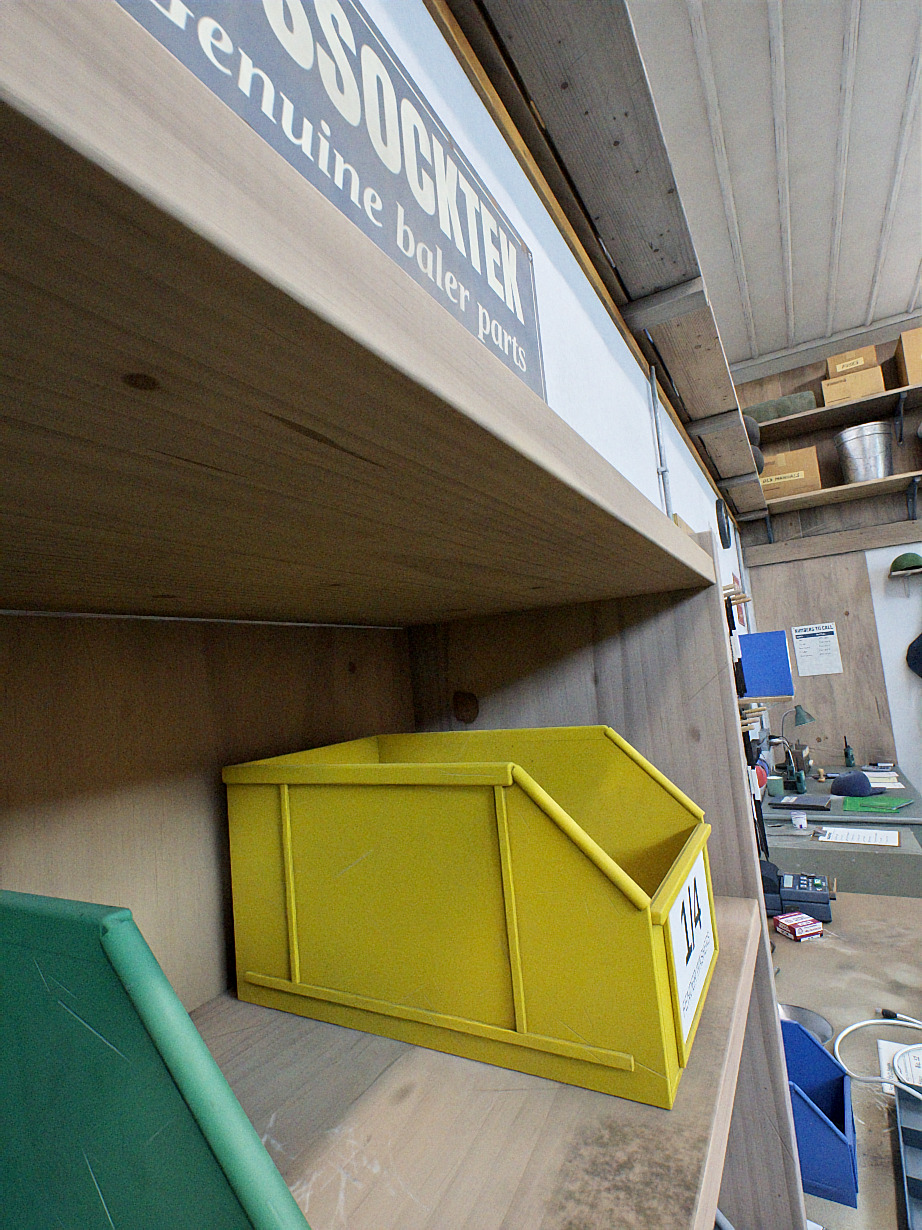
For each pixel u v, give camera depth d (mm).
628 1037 232
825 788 3426
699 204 2900
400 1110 236
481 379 121
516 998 252
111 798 306
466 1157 210
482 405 120
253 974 326
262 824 330
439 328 108
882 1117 847
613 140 1099
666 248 1402
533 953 251
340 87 578
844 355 3960
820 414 3949
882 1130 824
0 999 127
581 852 243
